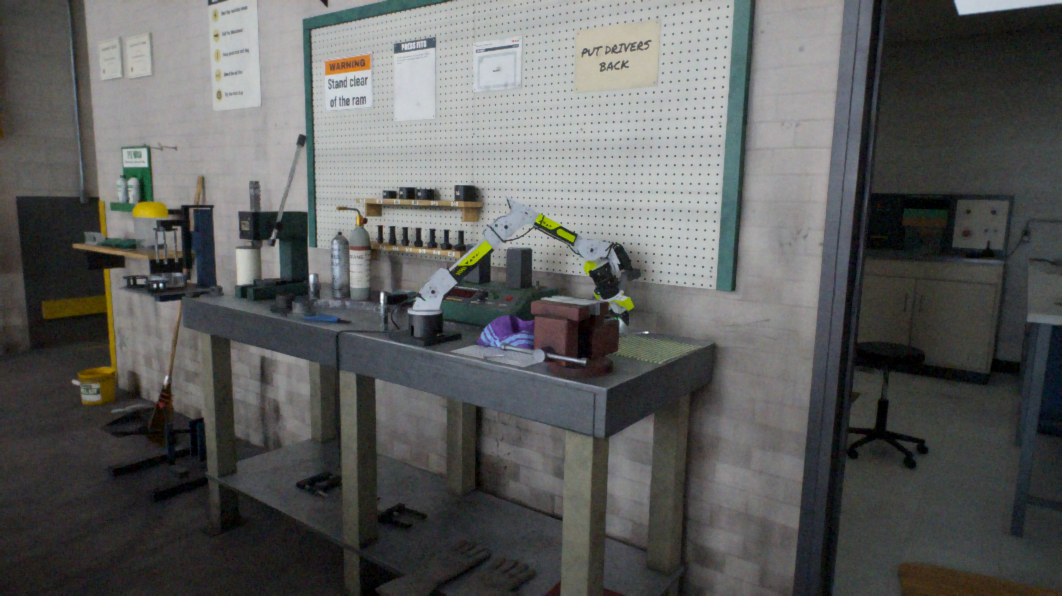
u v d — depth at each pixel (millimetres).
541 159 2138
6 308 5069
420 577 1857
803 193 1702
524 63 2135
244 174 3191
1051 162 4936
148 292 2757
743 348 1840
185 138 3477
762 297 1794
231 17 3107
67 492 2830
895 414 4140
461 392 1647
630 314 2037
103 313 5613
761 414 1831
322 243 2854
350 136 2671
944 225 5251
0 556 2333
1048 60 4881
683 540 2015
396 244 2521
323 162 2790
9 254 5048
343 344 1902
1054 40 4849
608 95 1971
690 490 1983
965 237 5181
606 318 1565
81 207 5398
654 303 1985
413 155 2474
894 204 5444
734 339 1852
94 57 3997
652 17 1863
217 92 3246
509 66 2168
